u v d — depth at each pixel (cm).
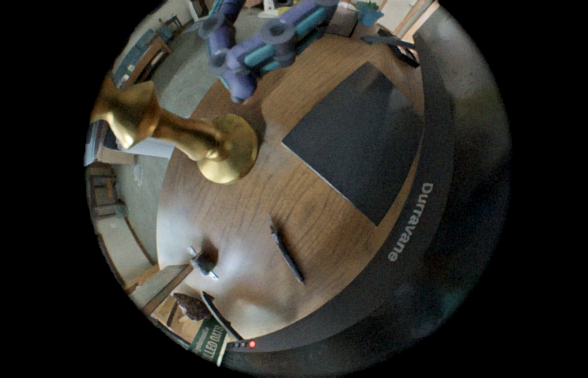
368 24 15.9
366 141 13.0
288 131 13.4
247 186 12.9
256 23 73.5
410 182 14.6
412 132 13.9
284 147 13.3
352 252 13.4
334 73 14.3
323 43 14.7
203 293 10.2
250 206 12.8
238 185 12.8
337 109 12.9
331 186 13.4
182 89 64.7
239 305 11.3
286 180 13.2
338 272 13.1
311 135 12.5
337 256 13.2
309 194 13.3
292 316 11.9
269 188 13.0
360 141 12.9
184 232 11.6
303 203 13.2
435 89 5.0
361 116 13.1
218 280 11.5
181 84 64.6
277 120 13.4
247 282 12.0
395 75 15.7
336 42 14.9
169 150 27.0
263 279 12.3
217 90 13.0
